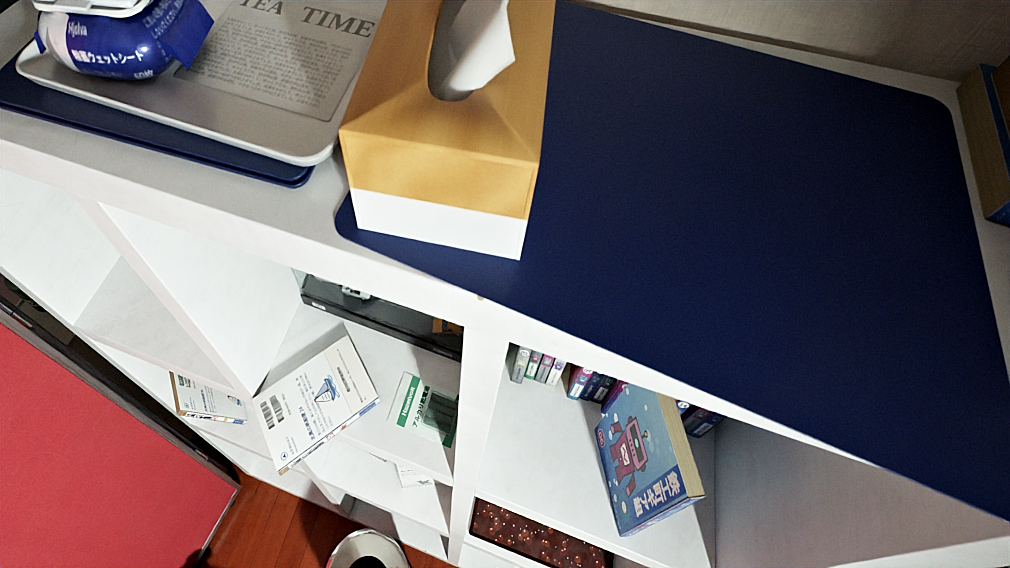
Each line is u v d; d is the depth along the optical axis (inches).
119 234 15.28
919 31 13.53
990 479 8.59
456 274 10.83
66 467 31.55
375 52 10.33
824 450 16.49
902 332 9.97
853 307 10.26
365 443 24.70
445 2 12.46
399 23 10.80
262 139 12.35
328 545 52.15
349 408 24.99
